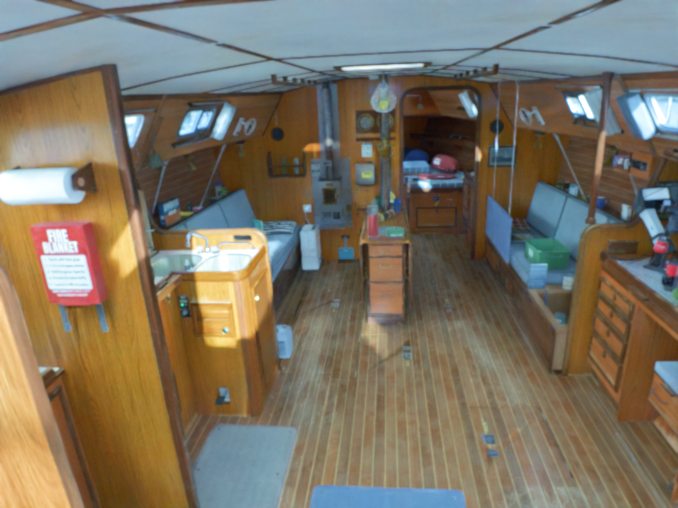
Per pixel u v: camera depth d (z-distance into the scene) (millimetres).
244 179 5117
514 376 3041
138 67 1500
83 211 1473
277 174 4900
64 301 1531
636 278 2315
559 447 2411
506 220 4075
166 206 3970
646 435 2445
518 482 2209
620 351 2488
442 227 6071
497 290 4347
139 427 1750
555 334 2948
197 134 3566
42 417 531
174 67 1665
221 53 1506
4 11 644
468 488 2195
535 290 3542
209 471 2370
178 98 2912
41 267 1501
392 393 2939
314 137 4889
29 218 1501
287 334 3308
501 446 2447
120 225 1476
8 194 1345
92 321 1610
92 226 1487
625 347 2440
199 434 2648
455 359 3273
